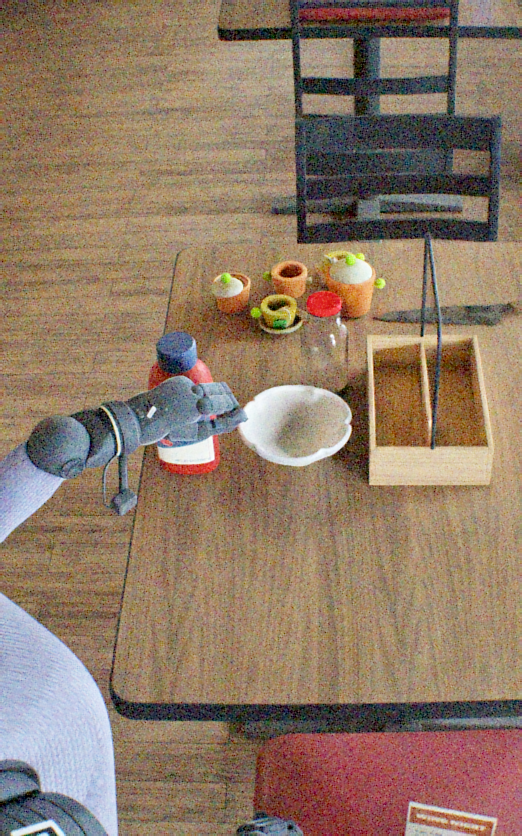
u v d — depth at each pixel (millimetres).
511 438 1498
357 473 1463
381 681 1218
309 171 2775
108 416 1253
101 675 2142
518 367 1608
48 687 782
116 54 4364
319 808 1416
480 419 1476
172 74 4179
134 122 3884
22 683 775
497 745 1478
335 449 1423
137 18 4656
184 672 1240
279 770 1471
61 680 791
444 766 1454
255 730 2003
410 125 2057
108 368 2849
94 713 804
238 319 1724
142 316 3008
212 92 4035
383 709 1199
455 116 2038
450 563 1340
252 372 1627
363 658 1243
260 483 1458
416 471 1425
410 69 4122
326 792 1433
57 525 2448
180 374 1370
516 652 1235
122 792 1944
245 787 1944
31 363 2882
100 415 1276
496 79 4038
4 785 715
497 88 3978
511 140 3669
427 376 1590
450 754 1471
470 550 1354
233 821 1892
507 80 4030
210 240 3272
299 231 2163
